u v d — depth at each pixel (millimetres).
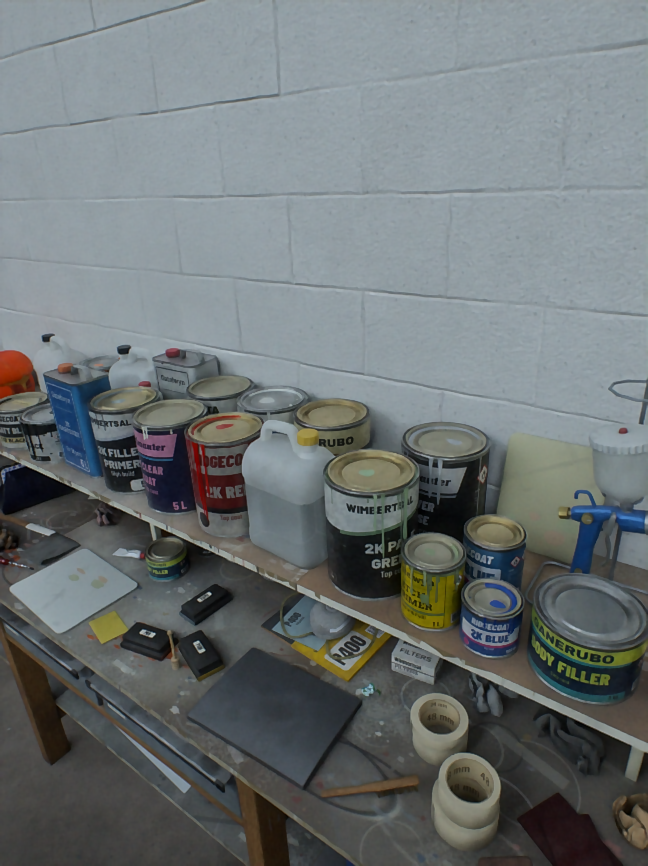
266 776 1099
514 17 934
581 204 974
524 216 1033
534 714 1198
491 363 1171
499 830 992
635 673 845
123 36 1431
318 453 1117
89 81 1557
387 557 1041
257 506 1195
